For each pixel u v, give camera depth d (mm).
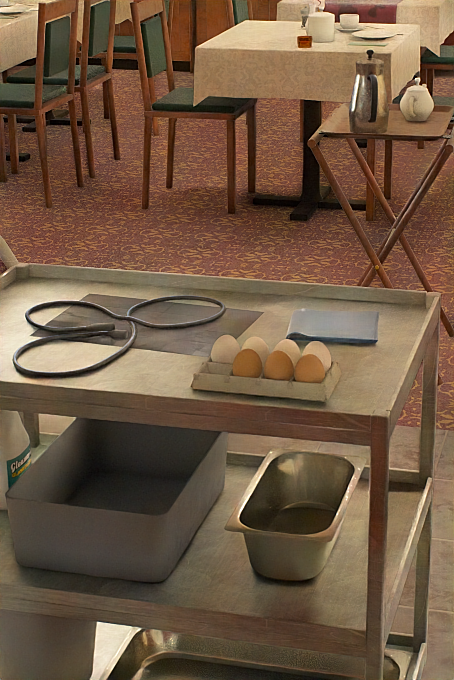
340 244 5879
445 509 3656
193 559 2407
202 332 2427
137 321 2449
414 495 2620
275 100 8781
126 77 9600
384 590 2126
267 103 8695
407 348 2344
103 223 6222
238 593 2301
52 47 6341
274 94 5909
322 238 5964
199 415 2099
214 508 2581
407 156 7336
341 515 2336
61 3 6358
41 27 6201
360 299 2571
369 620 2137
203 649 2745
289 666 2703
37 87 6297
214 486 2572
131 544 2308
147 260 5705
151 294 2621
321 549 2311
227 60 5912
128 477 2694
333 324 2440
